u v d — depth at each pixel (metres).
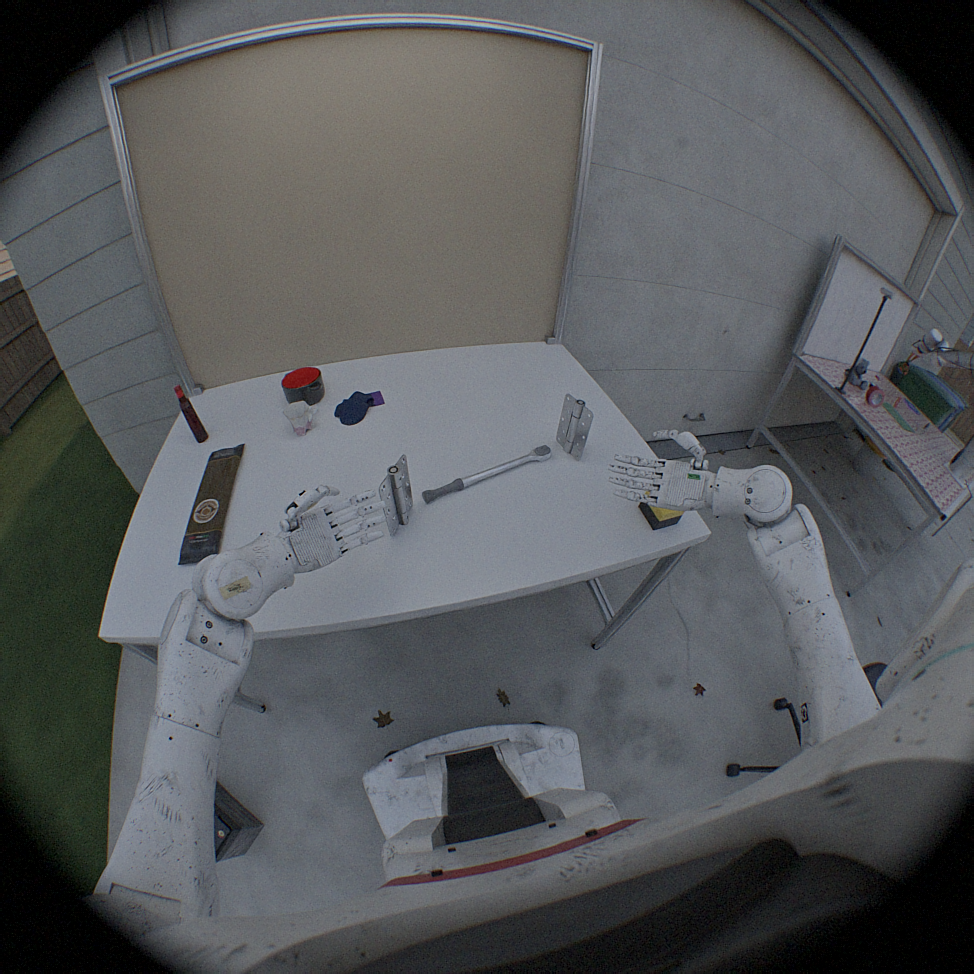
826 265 1.224
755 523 0.452
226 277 0.794
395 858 0.172
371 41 0.431
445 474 0.789
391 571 0.621
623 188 1.034
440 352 1.171
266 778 0.843
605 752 1.007
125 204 0.513
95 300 0.655
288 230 0.771
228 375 1.014
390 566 0.628
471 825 0.283
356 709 1.080
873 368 1.895
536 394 1.021
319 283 0.915
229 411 0.926
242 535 0.644
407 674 1.190
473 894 0.066
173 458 0.782
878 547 1.596
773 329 1.661
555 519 0.719
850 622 1.258
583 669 1.227
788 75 0.562
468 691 1.162
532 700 1.146
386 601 0.581
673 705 1.111
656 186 1.033
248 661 0.317
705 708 1.088
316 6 0.371
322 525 0.481
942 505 0.826
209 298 0.815
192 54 0.283
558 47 0.514
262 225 0.731
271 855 0.640
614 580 1.494
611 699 1.144
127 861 0.092
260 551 0.370
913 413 1.506
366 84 0.527
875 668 0.664
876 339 1.663
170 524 0.640
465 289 1.059
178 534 0.625
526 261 1.033
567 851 0.098
